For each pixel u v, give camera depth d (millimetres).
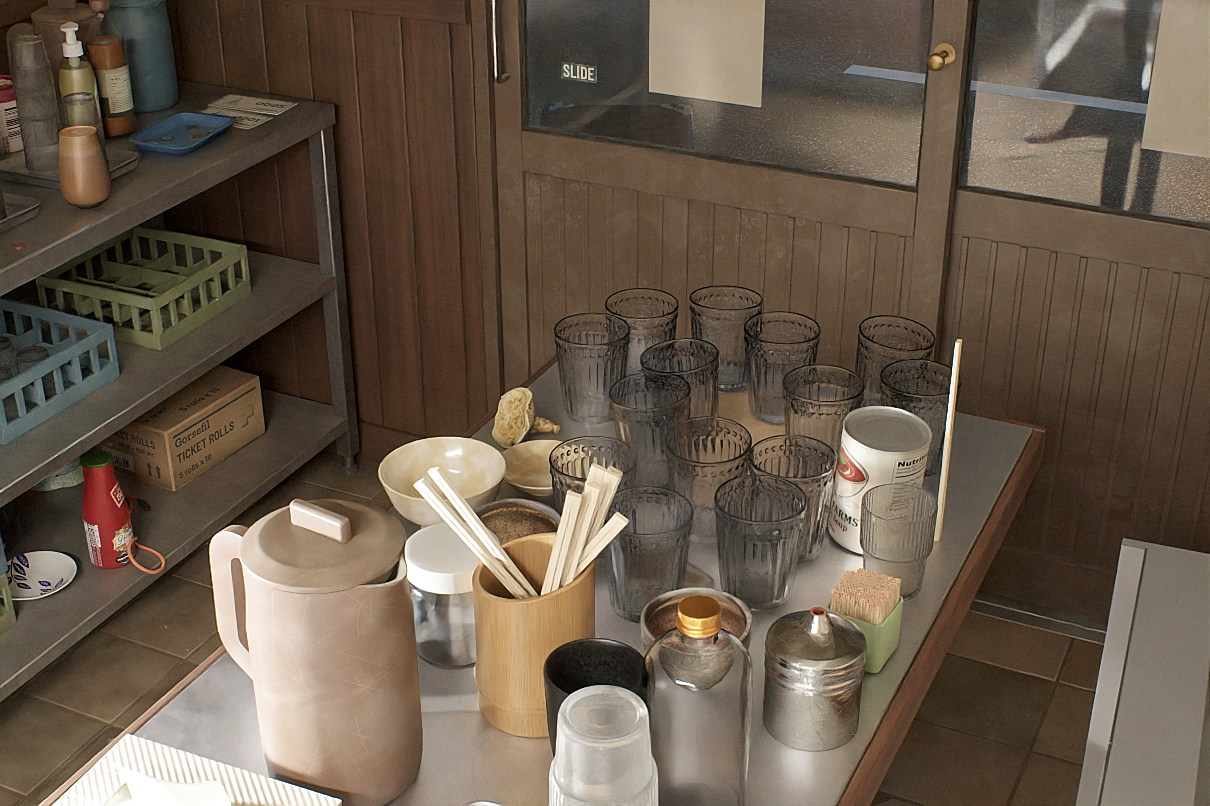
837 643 1248
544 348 3223
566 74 2942
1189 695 1515
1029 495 2941
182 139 2912
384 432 3448
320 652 1136
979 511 1582
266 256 3319
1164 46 2513
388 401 3423
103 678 2843
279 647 1141
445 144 3082
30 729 2721
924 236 2757
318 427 3349
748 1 2736
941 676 2843
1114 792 1399
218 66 3242
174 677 2846
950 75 2619
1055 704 2773
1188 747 1450
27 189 2707
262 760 1264
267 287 3183
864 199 2777
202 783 1110
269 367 3533
